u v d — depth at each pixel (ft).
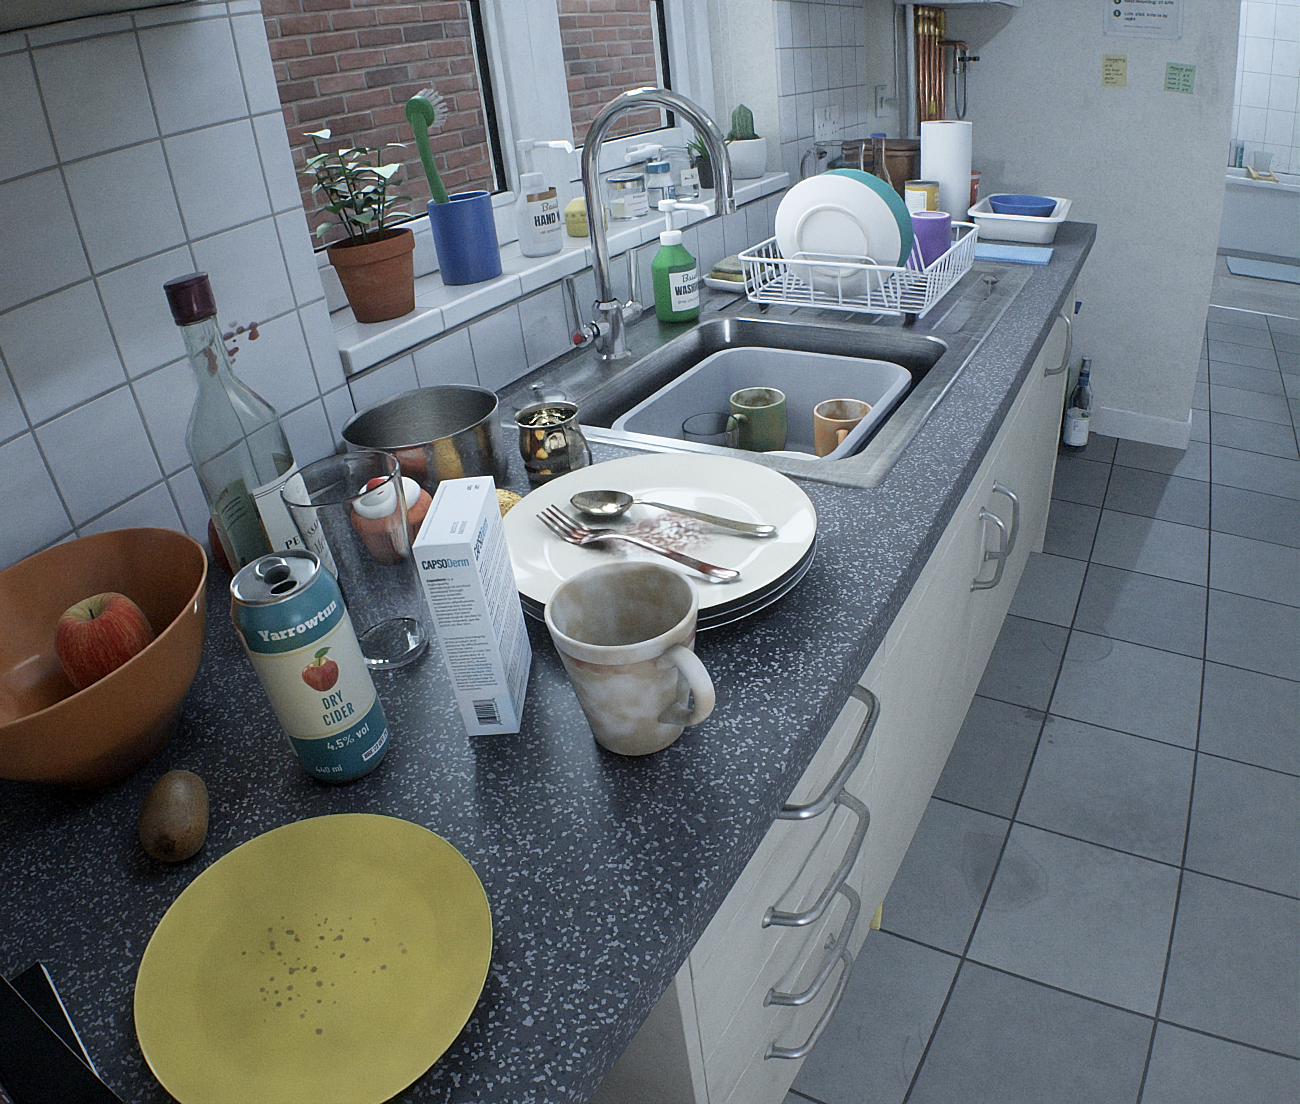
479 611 1.685
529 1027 1.273
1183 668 6.011
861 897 3.585
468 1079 1.200
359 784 1.767
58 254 1.994
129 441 2.324
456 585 1.650
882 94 6.989
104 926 1.461
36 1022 1.229
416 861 1.530
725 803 1.643
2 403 1.963
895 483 2.659
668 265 4.080
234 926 1.433
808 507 2.320
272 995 1.309
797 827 2.387
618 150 4.958
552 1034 1.260
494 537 1.802
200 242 2.361
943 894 4.688
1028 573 7.270
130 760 1.765
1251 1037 3.598
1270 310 13.241
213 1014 1.276
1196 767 5.189
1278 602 6.519
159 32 2.034
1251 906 4.243
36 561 2.020
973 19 7.807
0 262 1.861
